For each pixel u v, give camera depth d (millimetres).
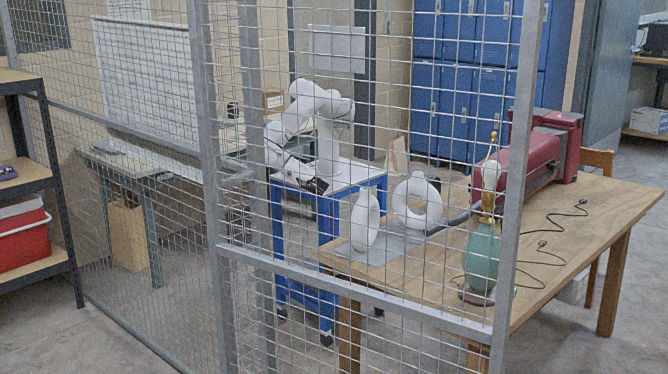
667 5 6282
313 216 4235
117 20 2209
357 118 5457
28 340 2913
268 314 2019
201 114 1598
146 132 2275
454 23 4787
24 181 2837
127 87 2291
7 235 2906
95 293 3325
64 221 3002
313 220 4249
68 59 3288
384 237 2227
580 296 2053
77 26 3278
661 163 5388
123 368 2705
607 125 5174
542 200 2563
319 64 1362
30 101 3189
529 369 2678
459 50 4820
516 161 1154
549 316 3077
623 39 4973
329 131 2707
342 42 1311
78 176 3482
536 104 4489
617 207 2484
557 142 2588
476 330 1322
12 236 2925
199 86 1570
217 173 1719
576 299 2028
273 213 2854
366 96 5334
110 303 2999
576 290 2010
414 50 5122
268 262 1628
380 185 2852
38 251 3044
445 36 4875
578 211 2447
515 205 1183
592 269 3073
